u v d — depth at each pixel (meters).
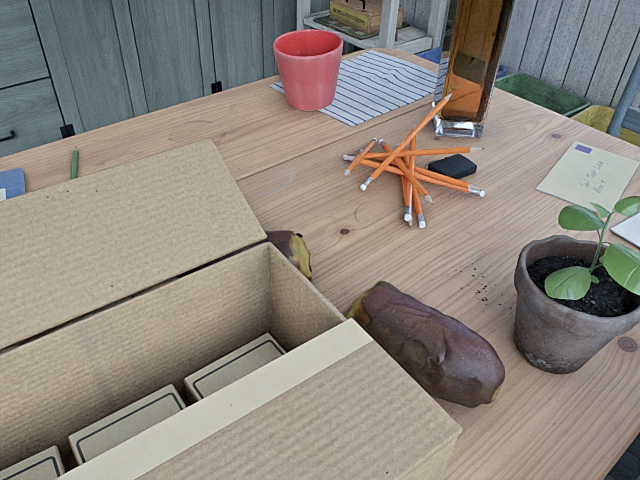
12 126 1.745
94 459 0.254
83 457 0.337
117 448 0.259
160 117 0.814
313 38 0.849
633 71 1.144
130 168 0.382
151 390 0.399
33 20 1.629
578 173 0.717
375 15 1.927
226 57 2.153
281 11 2.203
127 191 0.374
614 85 1.586
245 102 0.861
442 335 0.420
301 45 0.853
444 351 0.413
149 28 1.885
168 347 0.385
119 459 0.255
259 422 0.273
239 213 0.394
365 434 0.269
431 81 0.943
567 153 0.758
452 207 0.651
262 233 0.393
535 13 1.686
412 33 2.004
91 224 0.356
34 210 0.347
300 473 0.252
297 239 0.524
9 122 1.733
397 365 0.303
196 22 1.987
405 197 0.654
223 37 2.089
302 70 0.781
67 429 0.368
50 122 1.820
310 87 0.804
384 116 0.834
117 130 0.780
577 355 0.431
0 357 0.305
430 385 0.415
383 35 1.811
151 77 1.978
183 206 0.382
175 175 0.391
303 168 0.711
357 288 0.539
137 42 1.876
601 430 0.422
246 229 0.390
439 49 1.946
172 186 0.386
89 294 0.336
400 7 1.995
